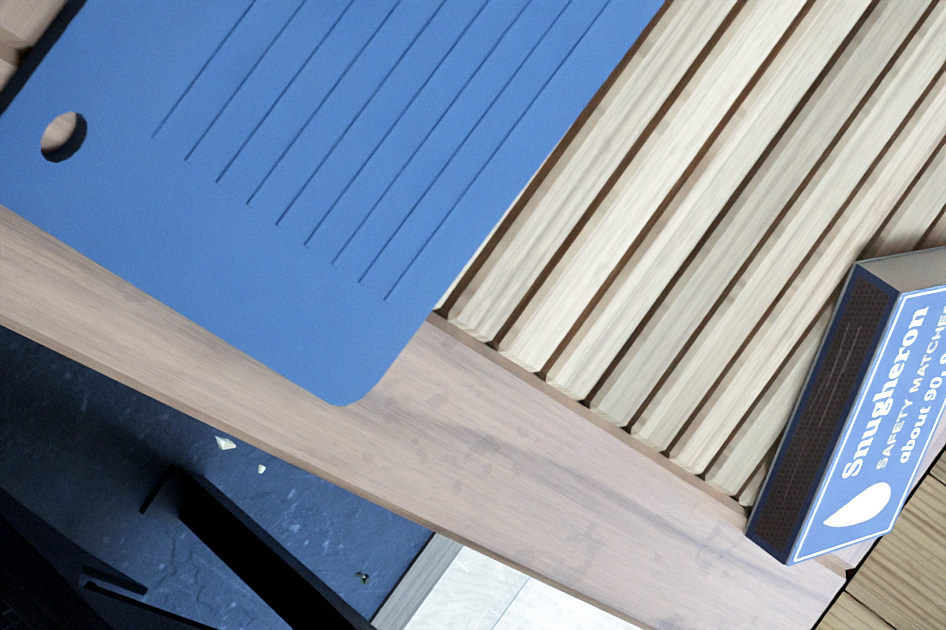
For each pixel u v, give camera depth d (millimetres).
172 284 607
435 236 671
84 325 599
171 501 1398
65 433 1309
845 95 794
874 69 798
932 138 850
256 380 658
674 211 760
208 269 613
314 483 1494
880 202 848
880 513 926
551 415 770
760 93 758
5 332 1236
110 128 563
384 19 609
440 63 633
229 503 1389
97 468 1343
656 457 834
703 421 842
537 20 652
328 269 647
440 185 661
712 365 826
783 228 812
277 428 675
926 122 841
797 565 953
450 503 757
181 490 1399
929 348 882
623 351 788
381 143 634
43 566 982
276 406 670
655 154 735
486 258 708
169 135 578
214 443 1405
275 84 594
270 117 599
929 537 2099
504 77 655
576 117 688
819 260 839
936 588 2084
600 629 1871
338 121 618
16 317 580
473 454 751
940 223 891
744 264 813
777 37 748
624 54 688
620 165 734
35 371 1267
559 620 1819
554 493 797
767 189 791
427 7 618
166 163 582
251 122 595
